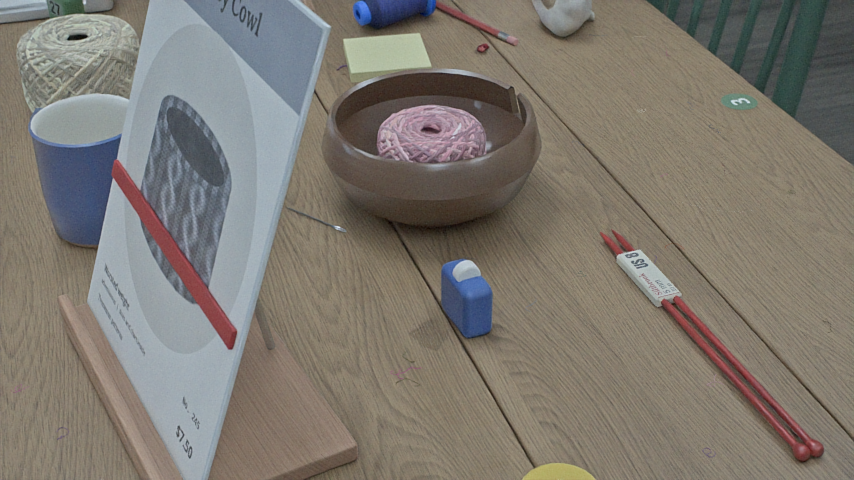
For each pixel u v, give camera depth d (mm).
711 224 949
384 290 888
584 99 1123
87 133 962
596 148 1049
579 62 1186
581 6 1204
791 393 787
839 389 790
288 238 946
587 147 1054
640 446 751
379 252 928
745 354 820
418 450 752
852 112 2656
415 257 923
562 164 1029
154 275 758
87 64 1072
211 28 694
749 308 861
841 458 739
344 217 969
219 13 686
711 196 982
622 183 1003
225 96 678
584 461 741
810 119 2635
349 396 794
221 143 681
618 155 1039
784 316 853
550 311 863
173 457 729
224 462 727
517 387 798
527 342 835
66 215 920
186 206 719
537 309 865
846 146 2538
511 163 905
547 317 858
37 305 883
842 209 963
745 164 1022
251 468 723
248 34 655
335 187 1007
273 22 631
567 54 1201
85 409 790
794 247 921
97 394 802
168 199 742
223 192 678
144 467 710
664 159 1032
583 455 745
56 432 773
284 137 619
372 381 806
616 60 1188
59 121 943
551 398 788
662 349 826
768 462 737
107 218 829
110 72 1087
